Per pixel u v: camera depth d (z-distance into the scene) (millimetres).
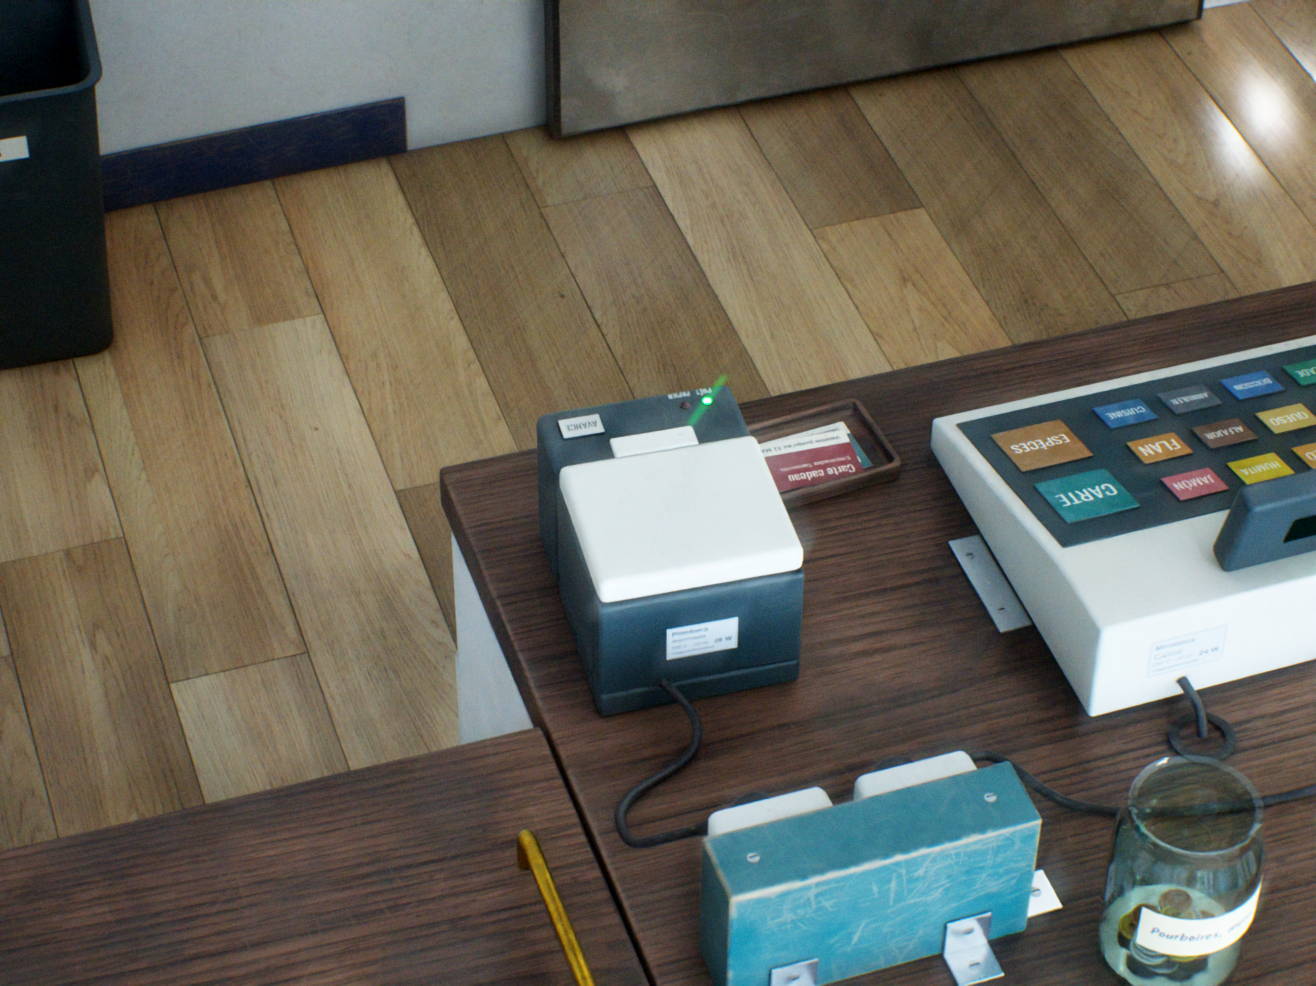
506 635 2235
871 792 1986
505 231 4039
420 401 3790
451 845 2079
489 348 3864
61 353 3836
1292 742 2148
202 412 3775
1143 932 1943
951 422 2336
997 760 2063
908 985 1991
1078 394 2361
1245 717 2166
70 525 3626
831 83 4252
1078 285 3961
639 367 3838
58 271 3744
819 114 4233
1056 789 2117
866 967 1992
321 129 4095
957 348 3866
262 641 3486
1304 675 2196
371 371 3831
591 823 2095
